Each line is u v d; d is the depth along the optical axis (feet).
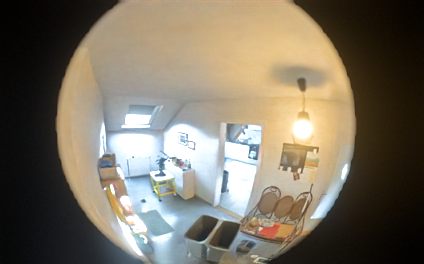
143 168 11.424
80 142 1.284
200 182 9.032
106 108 6.356
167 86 4.533
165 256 2.529
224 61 2.236
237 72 2.791
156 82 3.872
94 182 1.720
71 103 0.797
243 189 10.567
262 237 3.130
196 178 9.374
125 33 0.982
